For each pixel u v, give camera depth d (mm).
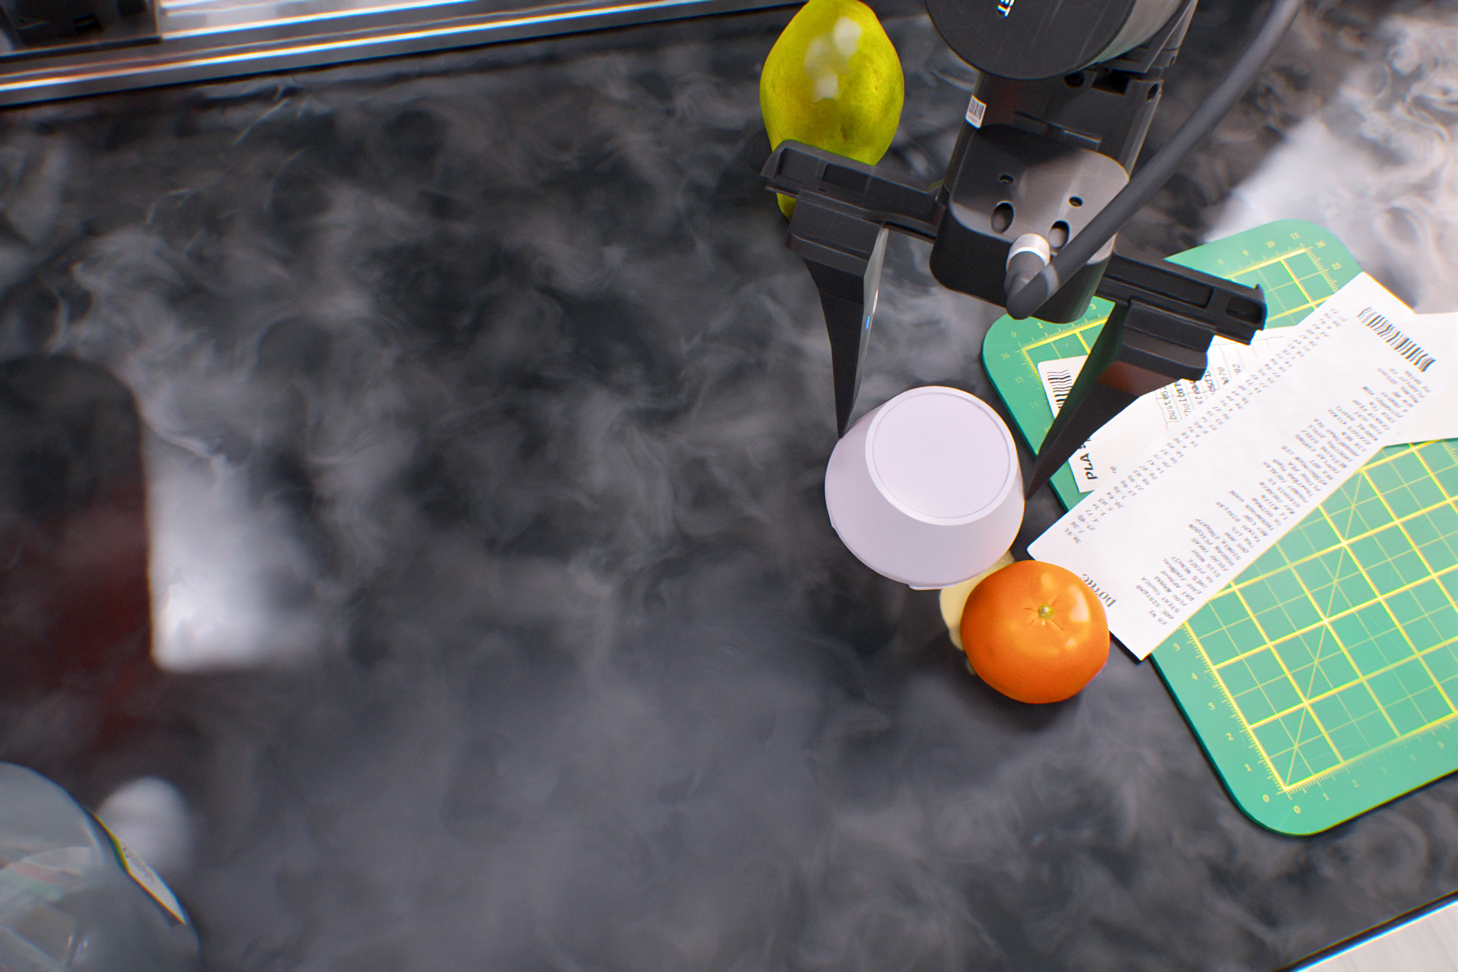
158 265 673
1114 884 574
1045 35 433
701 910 561
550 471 638
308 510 624
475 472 636
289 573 611
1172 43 496
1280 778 593
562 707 593
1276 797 590
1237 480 651
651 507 634
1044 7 430
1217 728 601
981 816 583
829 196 531
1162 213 717
